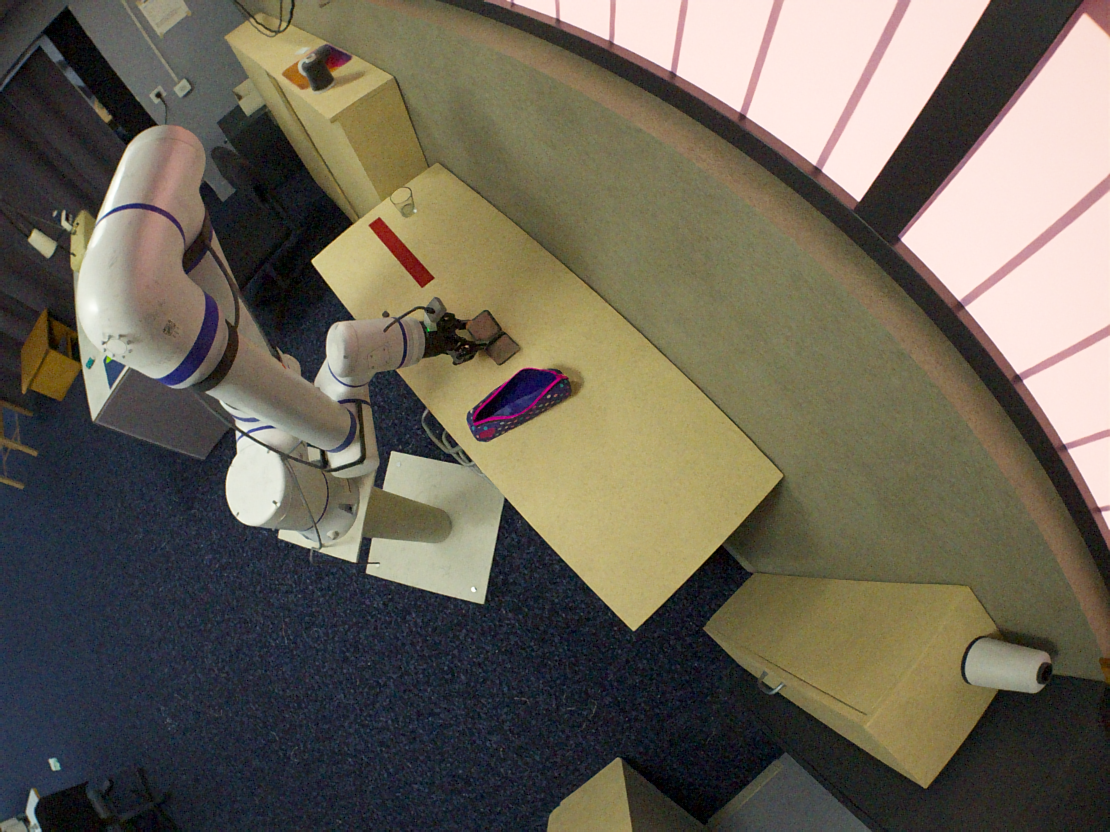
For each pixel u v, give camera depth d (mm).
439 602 1816
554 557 1863
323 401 669
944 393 460
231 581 1797
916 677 605
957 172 330
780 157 484
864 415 621
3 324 1358
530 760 1682
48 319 1735
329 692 1713
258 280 2133
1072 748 367
